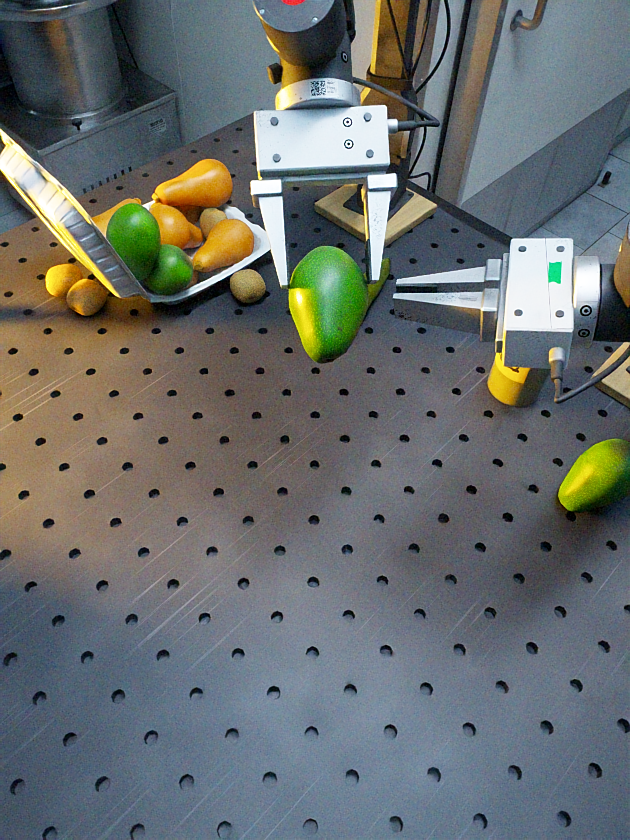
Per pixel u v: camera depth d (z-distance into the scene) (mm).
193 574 694
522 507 752
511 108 1795
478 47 1564
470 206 1965
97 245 764
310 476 770
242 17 1842
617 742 607
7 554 713
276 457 784
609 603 687
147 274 831
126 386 842
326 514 740
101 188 1091
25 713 609
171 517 733
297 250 1010
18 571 691
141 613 668
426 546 720
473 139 1739
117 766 585
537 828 565
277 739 601
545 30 1682
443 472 778
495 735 608
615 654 656
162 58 2223
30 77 1958
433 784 583
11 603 670
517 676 640
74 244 759
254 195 502
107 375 852
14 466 767
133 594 679
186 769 585
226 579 692
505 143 1893
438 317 505
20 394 830
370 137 500
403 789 580
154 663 639
